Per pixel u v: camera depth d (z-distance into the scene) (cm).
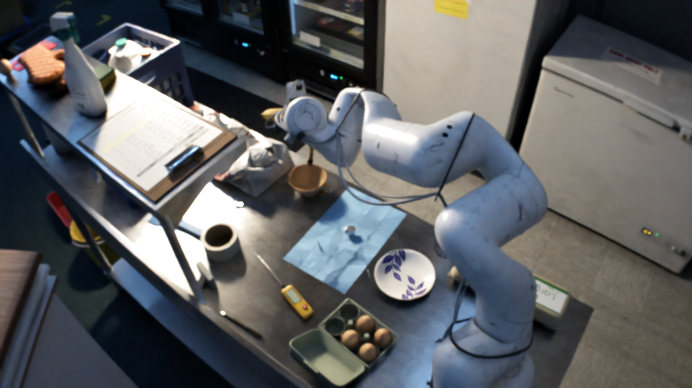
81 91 102.8
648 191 205.4
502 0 193.2
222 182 146.4
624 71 196.9
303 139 85.5
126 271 205.4
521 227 62.5
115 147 99.9
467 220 59.0
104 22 423.7
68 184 146.4
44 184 271.7
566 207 243.5
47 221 250.9
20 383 69.2
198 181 94.7
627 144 199.5
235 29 311.5
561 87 205.2
